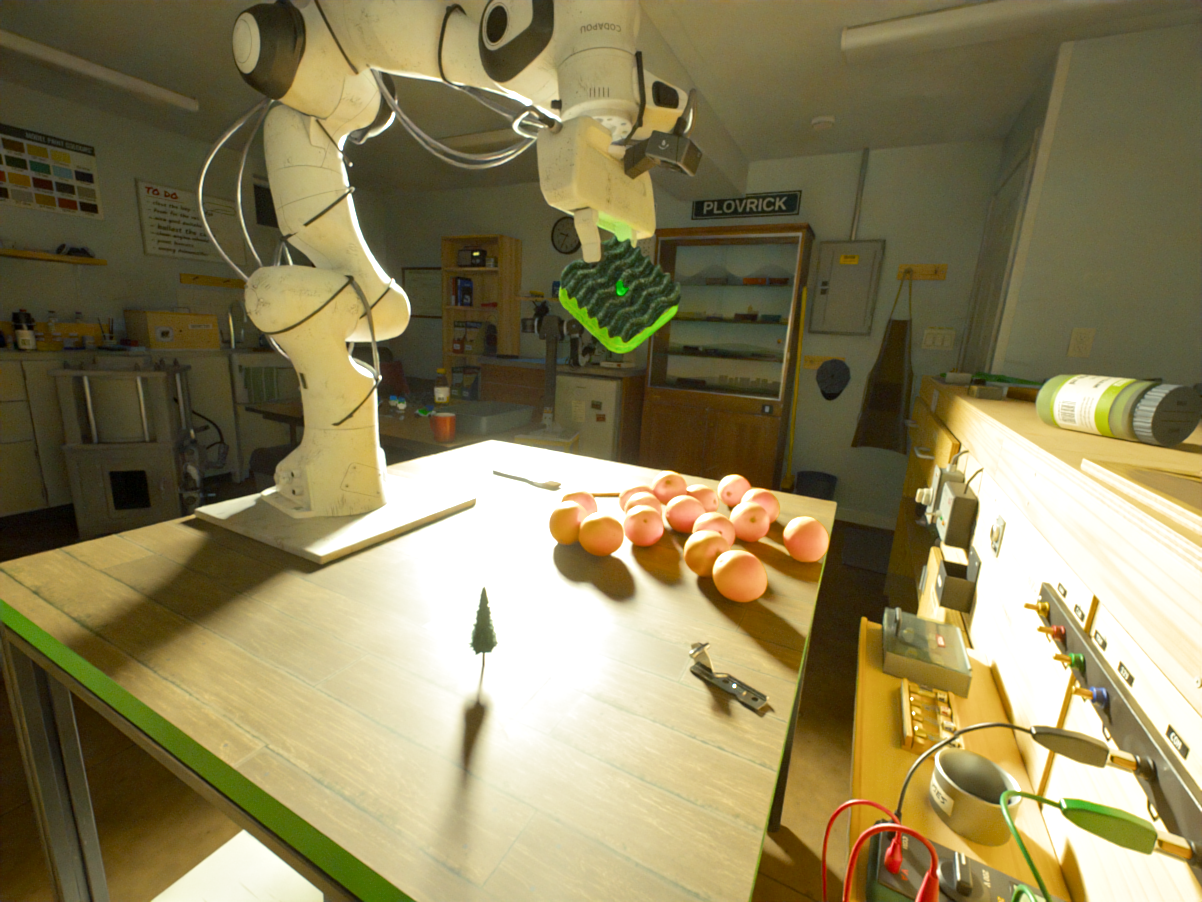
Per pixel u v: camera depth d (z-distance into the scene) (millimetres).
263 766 386
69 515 2863
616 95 500
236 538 769
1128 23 1785
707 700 482
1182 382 1918
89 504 2539
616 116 516
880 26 1838
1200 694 304
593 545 749
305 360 783
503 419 2067
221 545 743
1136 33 1826
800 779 1404
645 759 412
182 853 1125
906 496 2356
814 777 1413
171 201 3483
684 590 688
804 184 3265
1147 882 322
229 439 3461
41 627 535
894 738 557
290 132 758
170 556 702
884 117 2623
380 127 824
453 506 919
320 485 828
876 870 390
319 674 488
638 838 347
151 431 2639
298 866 384
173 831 1171
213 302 3791
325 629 558
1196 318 1874
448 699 465
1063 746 340
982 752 545
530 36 512
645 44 1906
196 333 3236
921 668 644
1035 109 2193
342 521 819
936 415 1699
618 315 523
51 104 2942
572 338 3282
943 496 1015
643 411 3614
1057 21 1687
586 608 630
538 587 674
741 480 1013
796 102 2513
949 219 2955
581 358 3271
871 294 3113
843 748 1520
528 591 662
